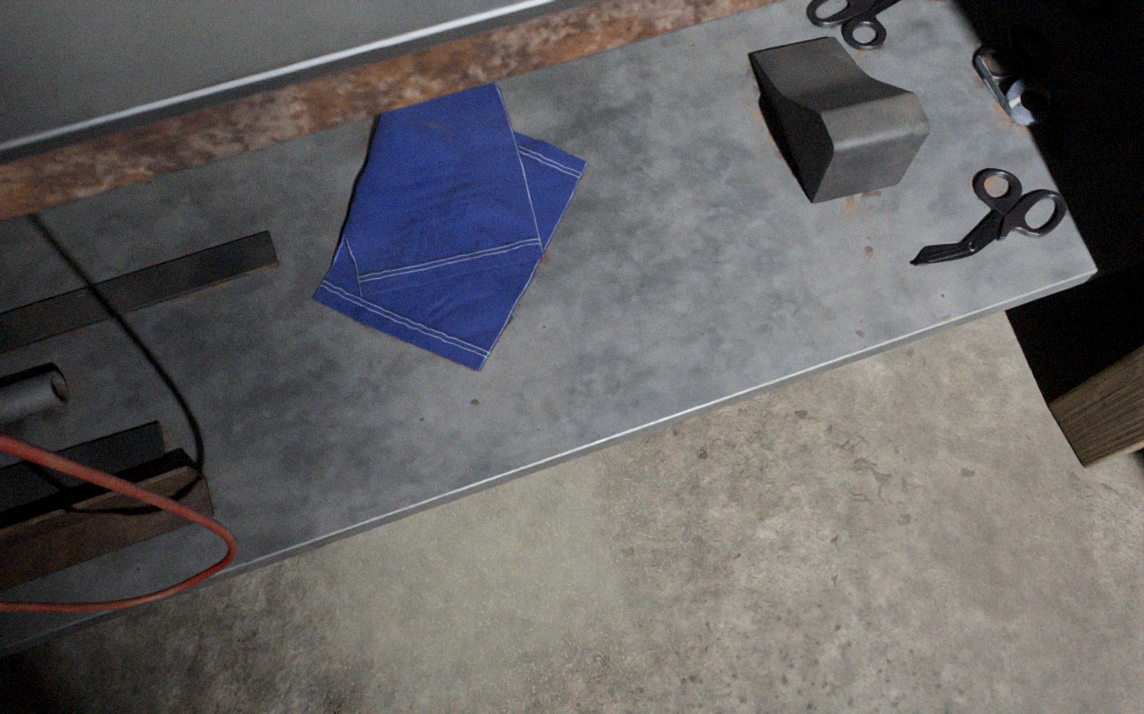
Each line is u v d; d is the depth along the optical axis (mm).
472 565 926
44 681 881
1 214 267
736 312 843
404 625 903
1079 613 910
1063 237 877
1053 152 916
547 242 870
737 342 831
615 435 796
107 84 232
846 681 884
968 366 1016
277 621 904
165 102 231
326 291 847
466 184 890
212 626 902
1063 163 910
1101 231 880
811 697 878
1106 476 966
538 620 905
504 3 243
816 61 931
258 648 894
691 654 893
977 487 961
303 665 888
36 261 861
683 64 958
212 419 800
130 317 839
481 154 905
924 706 875
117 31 239
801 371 821
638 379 817
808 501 954
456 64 276
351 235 858
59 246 868
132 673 884
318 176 901
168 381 814
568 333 834
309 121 277
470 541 936
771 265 863
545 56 288
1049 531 943
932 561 930
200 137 266
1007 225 872
